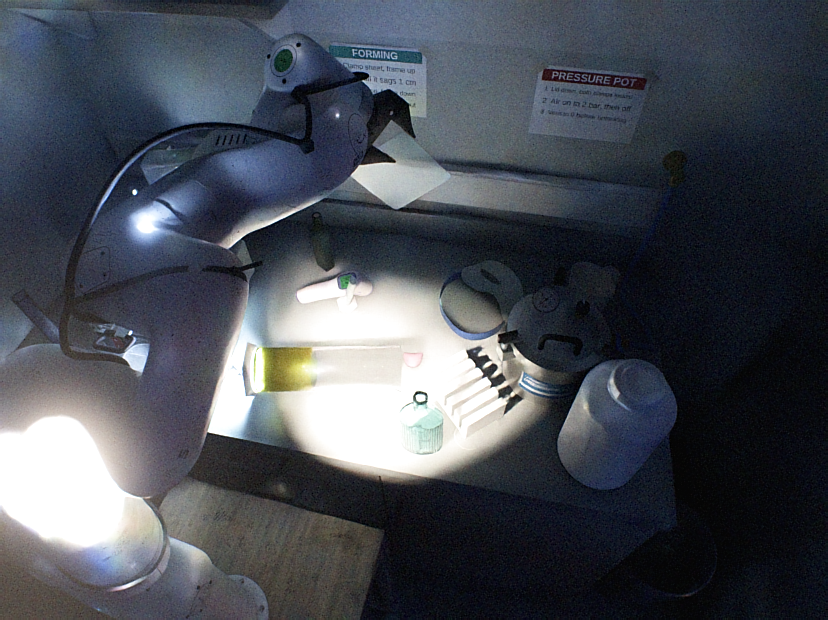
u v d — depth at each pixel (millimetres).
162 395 355
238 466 987
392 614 1376
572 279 1019
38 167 1055
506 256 1204
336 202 1222
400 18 884
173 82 1078
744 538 1249
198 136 1176
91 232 384
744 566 1227
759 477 1229
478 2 839
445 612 1492
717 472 1446
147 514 485
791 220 1018
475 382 956
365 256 1213
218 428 942
